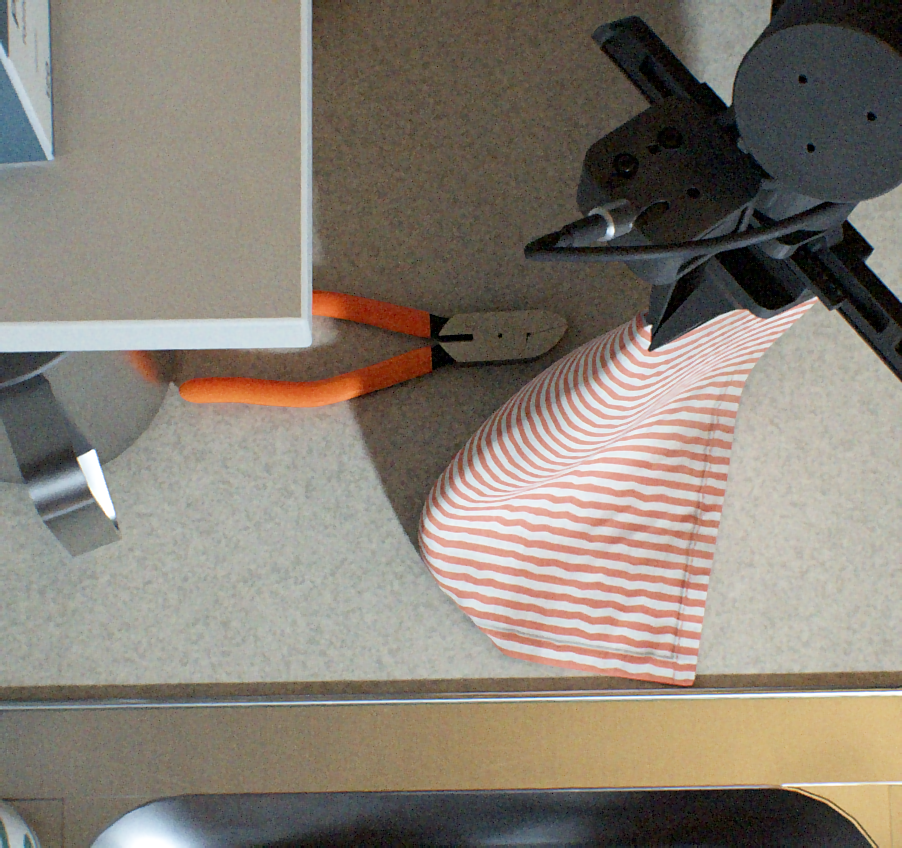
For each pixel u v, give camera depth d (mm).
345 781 1028
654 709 1037
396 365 1068
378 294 1087
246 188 570
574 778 1029
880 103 688
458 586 1038
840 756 1032
